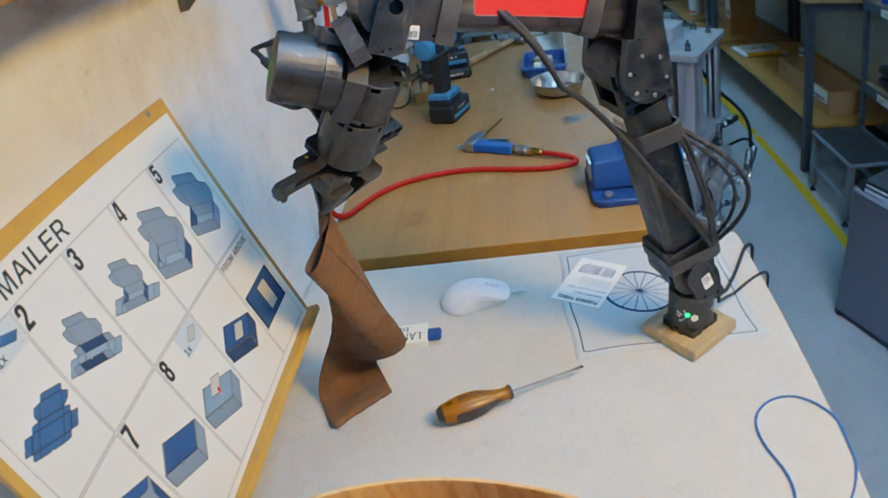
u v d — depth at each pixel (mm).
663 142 646
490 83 1917
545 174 1317
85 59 555
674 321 808
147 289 559
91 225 520
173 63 725
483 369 850
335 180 615
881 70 2436
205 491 527
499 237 1133
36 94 484
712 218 701
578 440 716
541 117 1601
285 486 728
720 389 734
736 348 788
